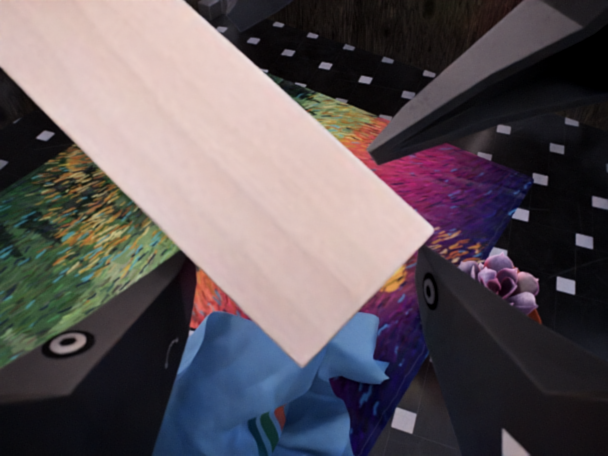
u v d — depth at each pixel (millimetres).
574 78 154
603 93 150
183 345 116
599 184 593
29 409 63
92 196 582
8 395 69
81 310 478
